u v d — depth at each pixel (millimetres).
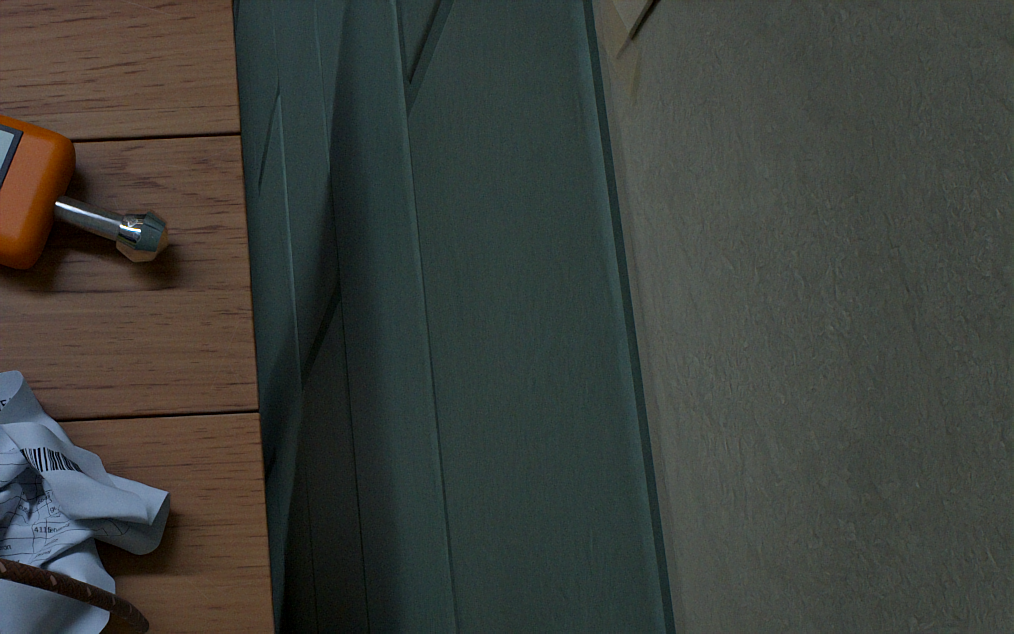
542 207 397
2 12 643
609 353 347
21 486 591
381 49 634
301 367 1016
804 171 244
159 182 624
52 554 560
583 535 374
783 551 258
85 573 550
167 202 622
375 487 710
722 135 276
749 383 270
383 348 665
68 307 610
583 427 370
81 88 634
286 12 1001
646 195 319
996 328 191
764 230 260
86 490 554
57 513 577
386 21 620
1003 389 190
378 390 686
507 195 433
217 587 582
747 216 267
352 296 754
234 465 594
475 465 491
